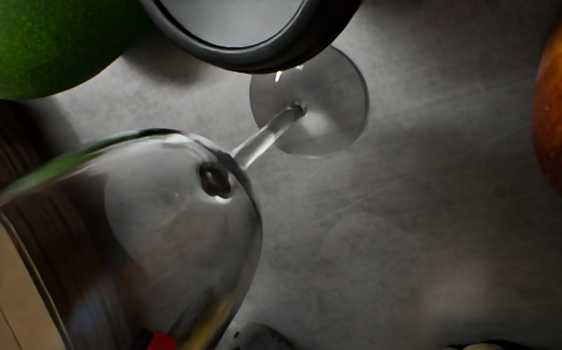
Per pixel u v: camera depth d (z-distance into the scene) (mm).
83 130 304
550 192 220
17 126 320
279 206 274
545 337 248
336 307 288
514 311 248
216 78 256
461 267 249
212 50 130
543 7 194
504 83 209
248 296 310
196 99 266
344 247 269
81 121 302
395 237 255
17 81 212
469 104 217
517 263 238
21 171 312
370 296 276
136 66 271
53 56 209
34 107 311
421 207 244
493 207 231
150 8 132
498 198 228
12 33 199
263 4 122
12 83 212
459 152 226
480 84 212
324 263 278
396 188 244
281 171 264
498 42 204
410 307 269
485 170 225
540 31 197
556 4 192
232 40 129
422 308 266
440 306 262
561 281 234
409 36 214
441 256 250
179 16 132
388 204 249
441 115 223
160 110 277
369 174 246
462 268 249
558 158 165
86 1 207
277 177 267
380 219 254
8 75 209
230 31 128
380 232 257
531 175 219
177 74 264
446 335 268
